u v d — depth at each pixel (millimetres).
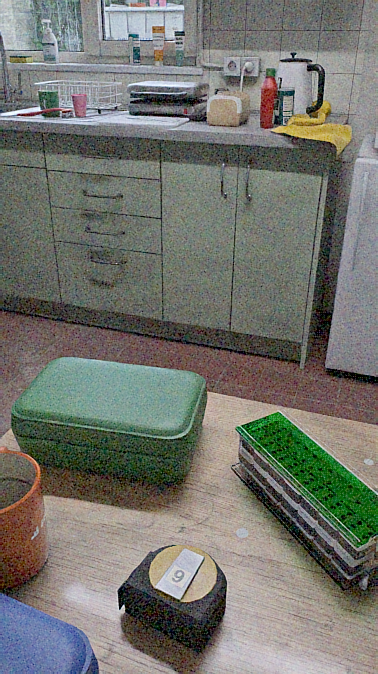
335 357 2150
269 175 1946
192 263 2203
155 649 442
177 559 468
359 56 2187
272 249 2066
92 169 2162
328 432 688
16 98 2754
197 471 624
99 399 618
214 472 623
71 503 580
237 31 2290
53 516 564
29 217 2361
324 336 2508
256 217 2030
